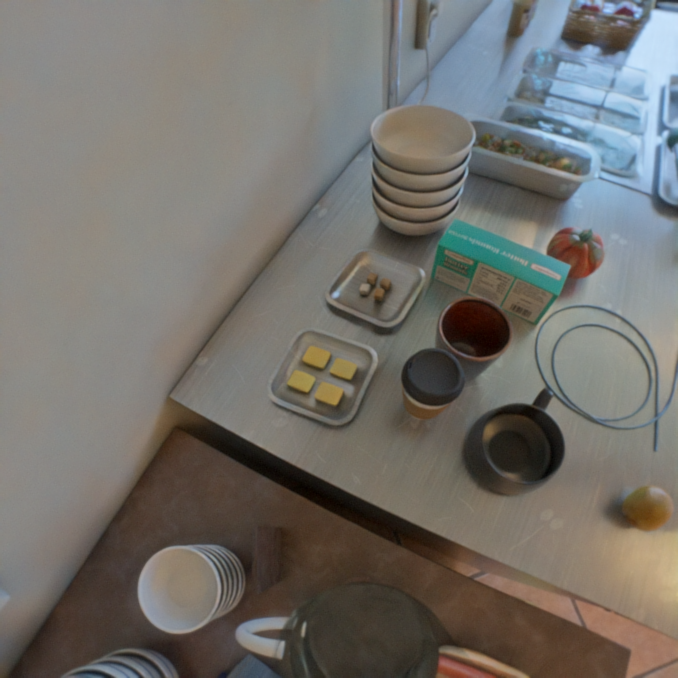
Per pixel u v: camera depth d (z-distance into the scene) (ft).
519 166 2.024
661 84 2.712
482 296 1.787
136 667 1.117
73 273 1.042
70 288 1.052
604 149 2.361
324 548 1.540
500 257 1.611
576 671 1.237
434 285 1.874
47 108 0.780
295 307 1.870
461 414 1.567
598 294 1.787
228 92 1.254
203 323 1.742
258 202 1.722
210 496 1.670
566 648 1.277
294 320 1.836
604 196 2.107
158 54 0.956
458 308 1.505
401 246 2.003
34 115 0.763
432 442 1.524
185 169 1.255
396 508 1.416
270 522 1.603
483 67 2.918
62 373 1.140
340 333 1.786
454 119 1.670
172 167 1.201
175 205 1.291
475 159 2.127
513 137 2.168
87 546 1.552
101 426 1.391
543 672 1.247
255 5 1.156
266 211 1.811
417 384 1.274
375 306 1.836
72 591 1.492
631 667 3.056
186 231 1.398
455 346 1.689
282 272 1.977
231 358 1.766
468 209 2.103
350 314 1.829
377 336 1.765
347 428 1.577
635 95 2.843
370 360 1.670
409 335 1.755
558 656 1.267
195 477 1.714
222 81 1.205
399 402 1.612
